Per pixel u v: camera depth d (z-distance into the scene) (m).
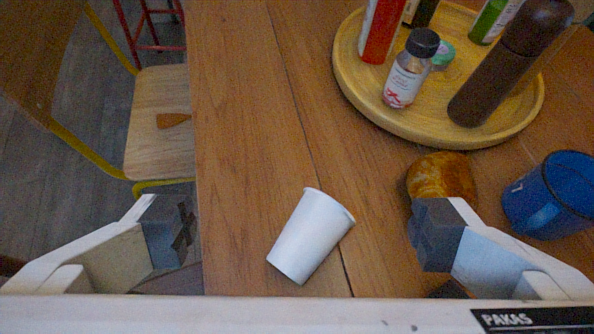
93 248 0.074
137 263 0.086
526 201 0.350
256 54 0.515
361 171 0.408
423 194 0.330
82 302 0.051
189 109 0.817
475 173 0.416
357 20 0.534
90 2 1.748
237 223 0.362
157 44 1.514
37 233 1.065
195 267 0.606
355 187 0.395
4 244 1.040
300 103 0.464
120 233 0.079
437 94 0.452
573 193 0.375
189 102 0.829
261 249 0.348
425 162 0.354
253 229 0.360
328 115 0.455
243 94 0.468
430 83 0.463
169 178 0.718
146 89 0.845
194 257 1.052
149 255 0.089
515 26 0.312
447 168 0.358
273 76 0.491
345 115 0.457
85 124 1.312
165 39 1.619
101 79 1.450
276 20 0.566
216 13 0.567
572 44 0.576
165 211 0.089
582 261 0.360
